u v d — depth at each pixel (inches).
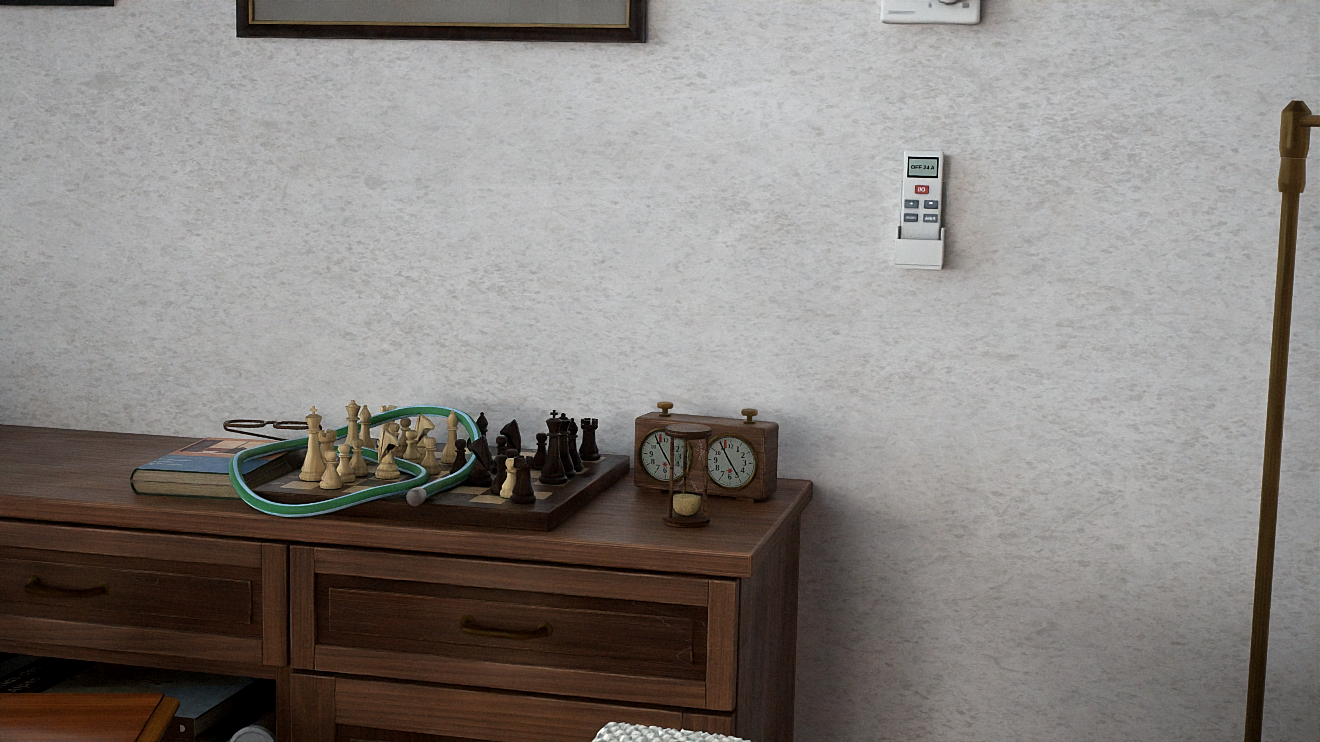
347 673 82.43
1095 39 86.29
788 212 90.83
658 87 91.56
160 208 98.93
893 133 89.10
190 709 88.21
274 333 98.29
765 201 91.03
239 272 98.31
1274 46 84.45
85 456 93.96
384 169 95.58
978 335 89.40
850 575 92.49
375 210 96.00
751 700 81.36
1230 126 85.36
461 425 96.43
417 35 93.35
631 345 93.65
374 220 96.09
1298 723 88.19
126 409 101.01
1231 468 87.37
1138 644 89.51
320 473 84.82
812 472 92.26
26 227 101.00
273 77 96.38
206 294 98.94
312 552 81.06
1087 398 88.55
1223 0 84.71
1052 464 89.36
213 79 97.21
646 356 93.53
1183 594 88.68
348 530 80.54
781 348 91.81
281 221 97.35
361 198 96.10
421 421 90.03
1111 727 90.36
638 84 91.78
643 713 78.33
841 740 93.74
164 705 77.64
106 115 98.97
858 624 92.73
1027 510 89.94
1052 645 90.52
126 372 100.71
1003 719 91.59
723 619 76.93
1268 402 81.34
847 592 92.65
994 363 89.39
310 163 96.52
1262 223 85.59
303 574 81.30
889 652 92.54
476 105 93.94
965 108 88.13
